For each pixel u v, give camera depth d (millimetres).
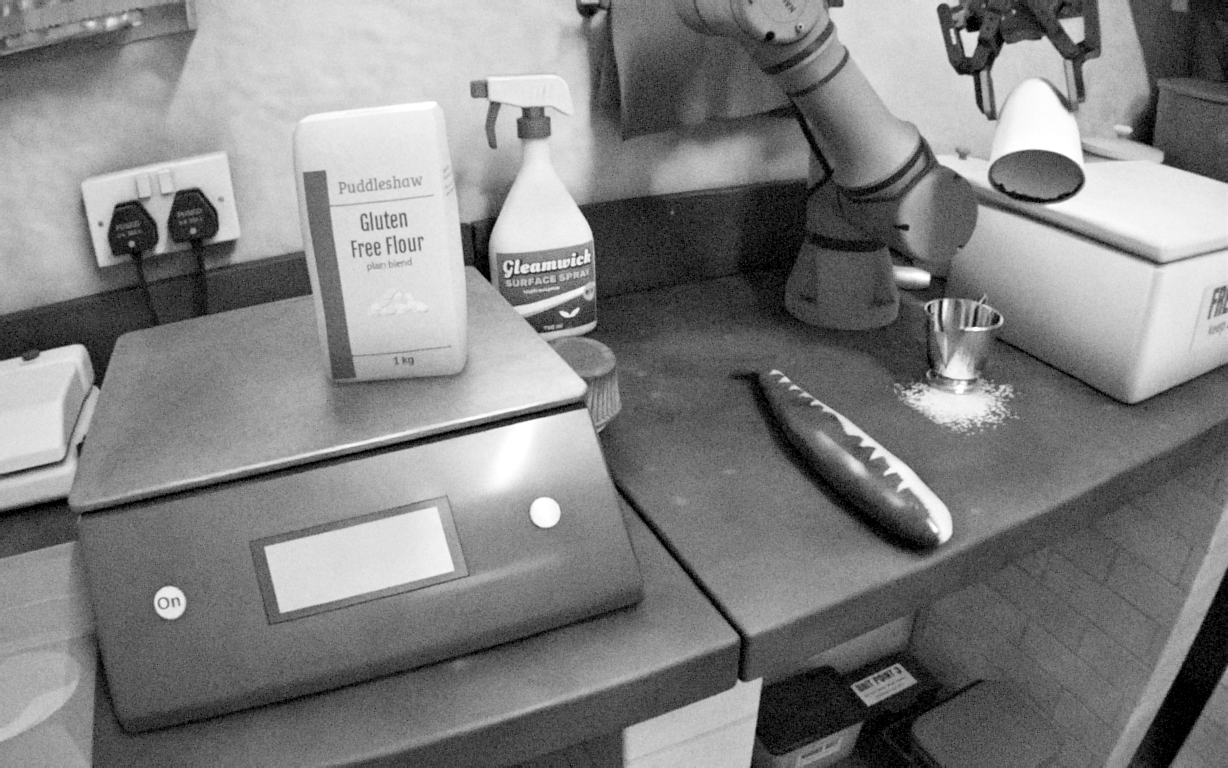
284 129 761
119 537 407
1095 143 1079
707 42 845
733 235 988
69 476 581
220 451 453
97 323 737
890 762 1345
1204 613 1002
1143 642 1019
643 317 899
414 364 522
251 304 797
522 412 492
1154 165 912
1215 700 1047
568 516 480
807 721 1308
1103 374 691
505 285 813
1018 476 587
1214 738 1049
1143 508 999
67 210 701
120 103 684
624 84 826
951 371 701
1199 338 684
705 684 464
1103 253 663
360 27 748
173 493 430
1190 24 1220
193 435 471
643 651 454
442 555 452
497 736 415
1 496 561
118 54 664
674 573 515
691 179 960
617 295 963
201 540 420
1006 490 572
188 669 396
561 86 754
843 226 821
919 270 856
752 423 682
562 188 796
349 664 421
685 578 510
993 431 649
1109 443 619
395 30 763
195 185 715
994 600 1322
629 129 851
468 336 589
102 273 740
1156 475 614
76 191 698
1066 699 1178
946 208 682
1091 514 584
